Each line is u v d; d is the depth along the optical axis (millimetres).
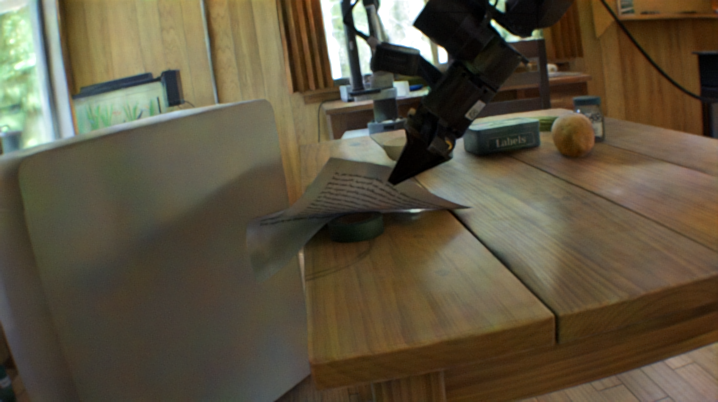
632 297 441
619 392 1510
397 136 1531
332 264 629
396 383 490
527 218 685
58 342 1171
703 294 449
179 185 1457
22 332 1288
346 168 658
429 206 732
